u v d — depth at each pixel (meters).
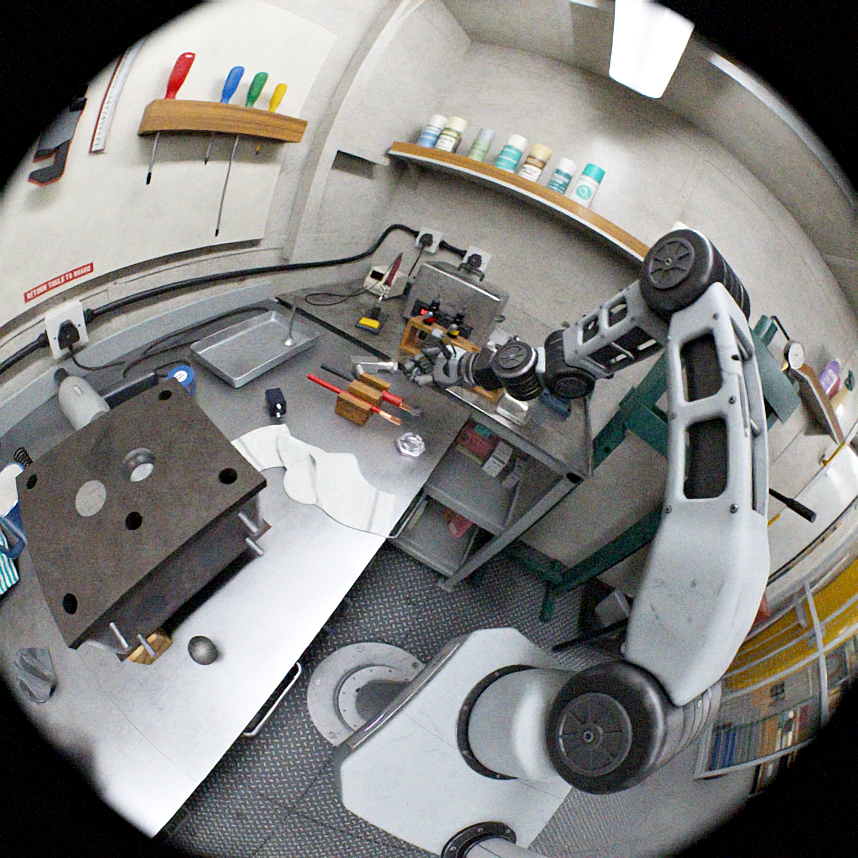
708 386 0.160
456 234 0.955
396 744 0.188
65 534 0.106
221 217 0.444
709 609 0.101
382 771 0.160
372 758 0.169
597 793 0.070
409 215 0.972
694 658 0.093
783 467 0.720
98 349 0.334
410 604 1.152
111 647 0.103
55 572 0.082
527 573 1.460
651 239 0.676
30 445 0.184
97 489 0.147
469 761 0.185
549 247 0.855
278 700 0.250
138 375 0.348
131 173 0.186
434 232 0.947
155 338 0.471
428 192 0.894
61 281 0.184
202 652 0.174
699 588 0.114
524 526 0.879
